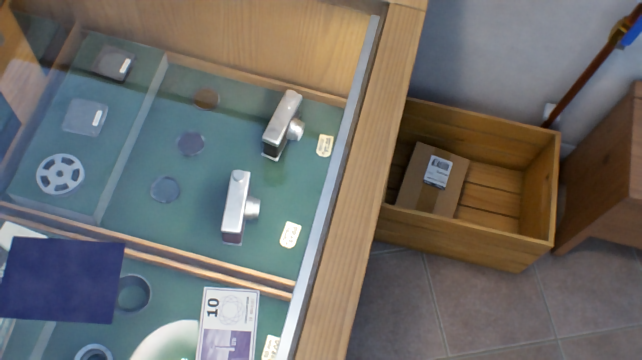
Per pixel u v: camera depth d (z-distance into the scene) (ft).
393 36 3.146
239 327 2.502
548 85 5.509
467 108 6.097
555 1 4.669
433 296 5.758
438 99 6.086
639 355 5.686
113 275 2.543
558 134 5.637
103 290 2.515
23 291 2.488
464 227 5.237
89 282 2.524
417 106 5.718
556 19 4.820
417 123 5.964
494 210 6.118
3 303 2.463
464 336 5.626
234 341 2.478
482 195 6.174
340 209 2.743
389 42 3.129
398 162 6.246
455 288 5.800
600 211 5.167
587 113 5.710
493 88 5.733
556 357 5.617
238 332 2.494
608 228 5.311
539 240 5.202
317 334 2.516
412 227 5.465
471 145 6.121
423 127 6.002
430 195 5.797
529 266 5.947
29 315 2.453
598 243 6.102
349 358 5.465
